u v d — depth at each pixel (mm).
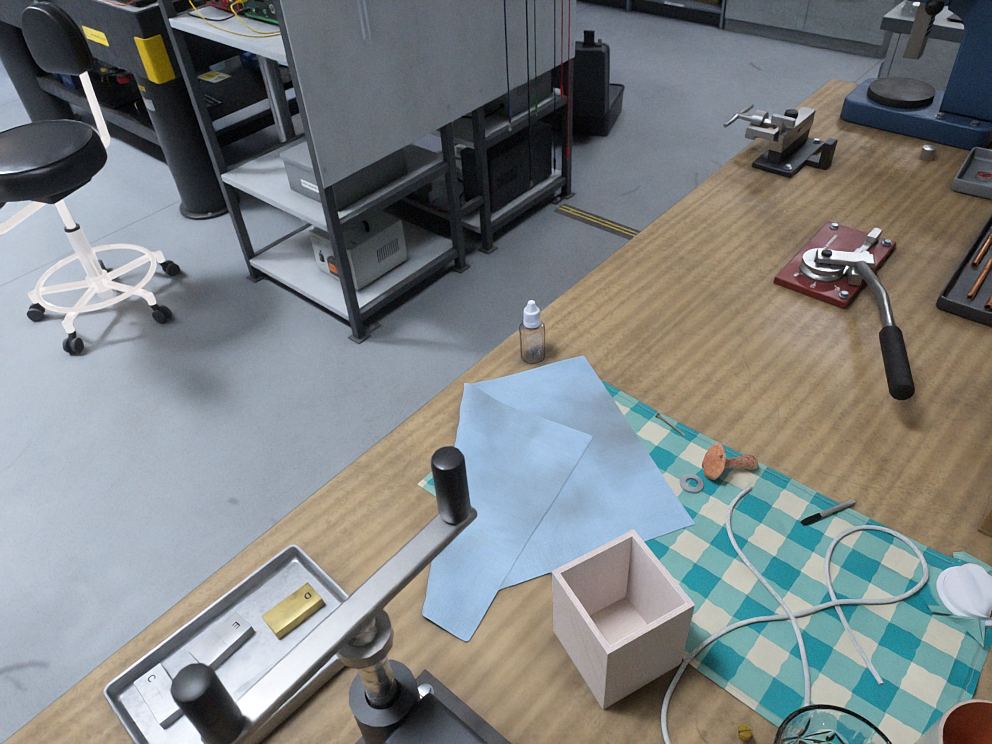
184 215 3060
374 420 2138
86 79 2338
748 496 761
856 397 855
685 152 3229
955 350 904
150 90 2705
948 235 1083
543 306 2485
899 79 1365
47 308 2427
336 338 2424
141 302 2639
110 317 2583
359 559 733
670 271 1058
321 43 1833
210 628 683
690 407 859
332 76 1898
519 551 725
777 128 1227
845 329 944
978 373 872
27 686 1606
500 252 2739
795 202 1175
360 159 2084
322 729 614
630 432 833
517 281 2598
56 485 2026
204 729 307
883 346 825
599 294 1028
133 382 2323
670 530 734
